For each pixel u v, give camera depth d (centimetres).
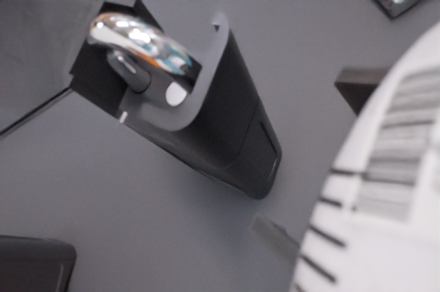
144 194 18.0
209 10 20.1
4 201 21.4
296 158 15.8
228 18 19.4
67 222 19.2
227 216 16.1
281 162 16.0
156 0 21.9
